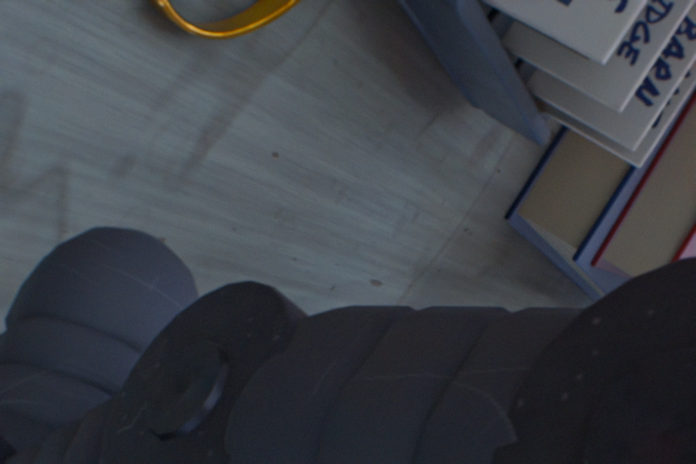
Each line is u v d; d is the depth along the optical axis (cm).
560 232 40.6
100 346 8.8
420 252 36.2
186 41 20.2
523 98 28.5
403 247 34.8
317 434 5.9
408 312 6.3
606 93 25.9
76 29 17.6
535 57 26.3
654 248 41.3
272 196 26.3
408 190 32.6
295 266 29.4
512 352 5.4
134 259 9.1
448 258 38.6
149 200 22.3
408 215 33.7
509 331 5.5
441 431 5.2
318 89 25.2
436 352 5.7
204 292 26.3
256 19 20.8
